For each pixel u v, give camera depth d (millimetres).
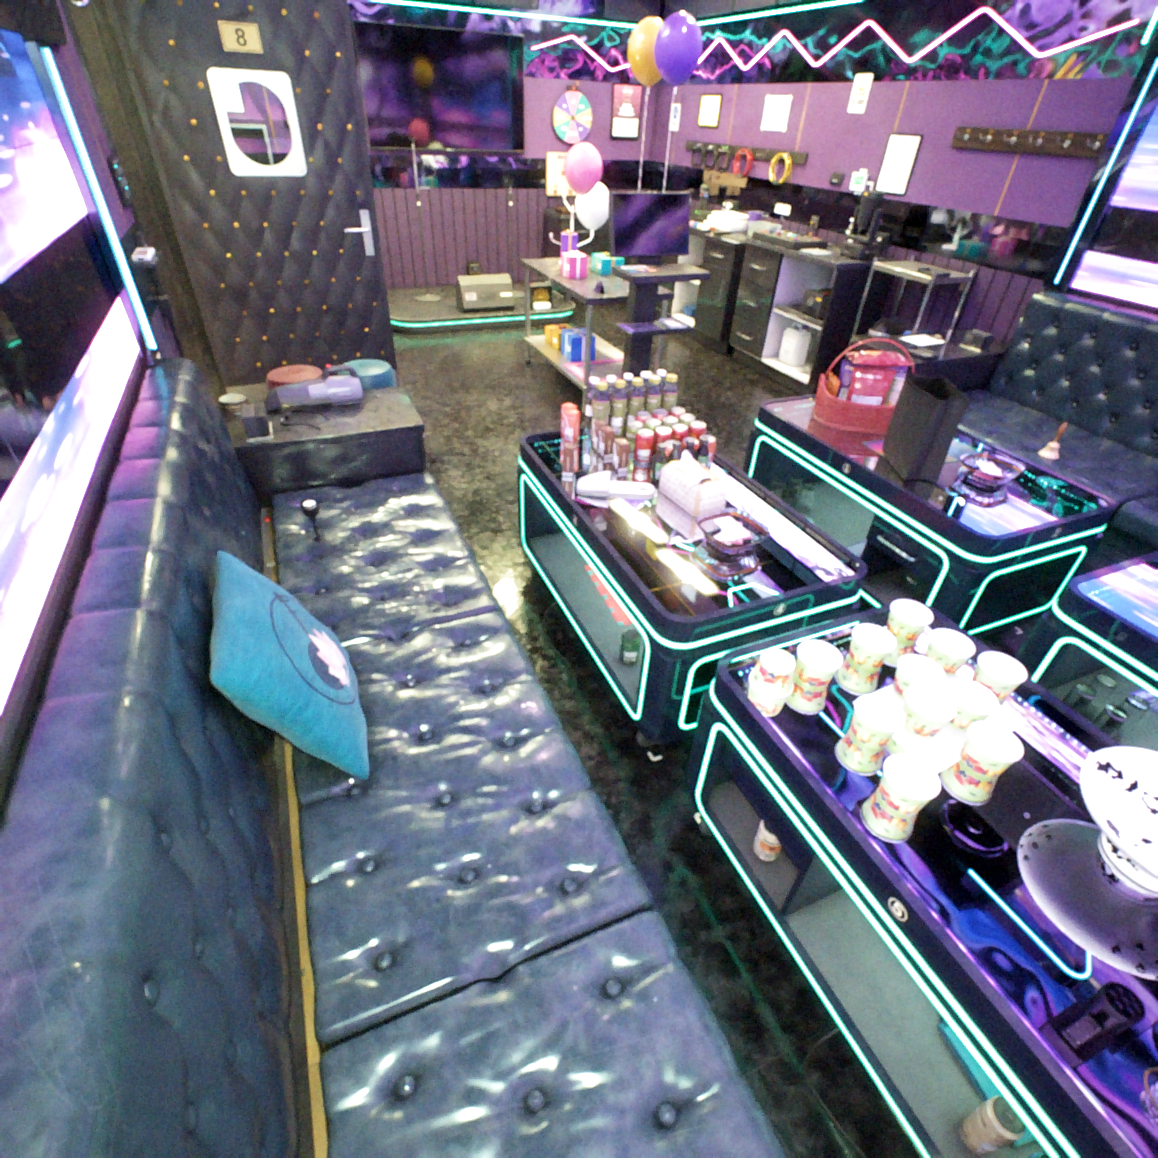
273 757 1460
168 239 3169
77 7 2625
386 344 3839
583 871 1244
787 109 4777
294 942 1161
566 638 2406
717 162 5544
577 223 6203
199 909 843
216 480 1732
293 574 1958
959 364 3461
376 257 3555
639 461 2268
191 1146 656
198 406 1792
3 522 911
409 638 1753
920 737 1307
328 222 3363
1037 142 3283
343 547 2088
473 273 6446
